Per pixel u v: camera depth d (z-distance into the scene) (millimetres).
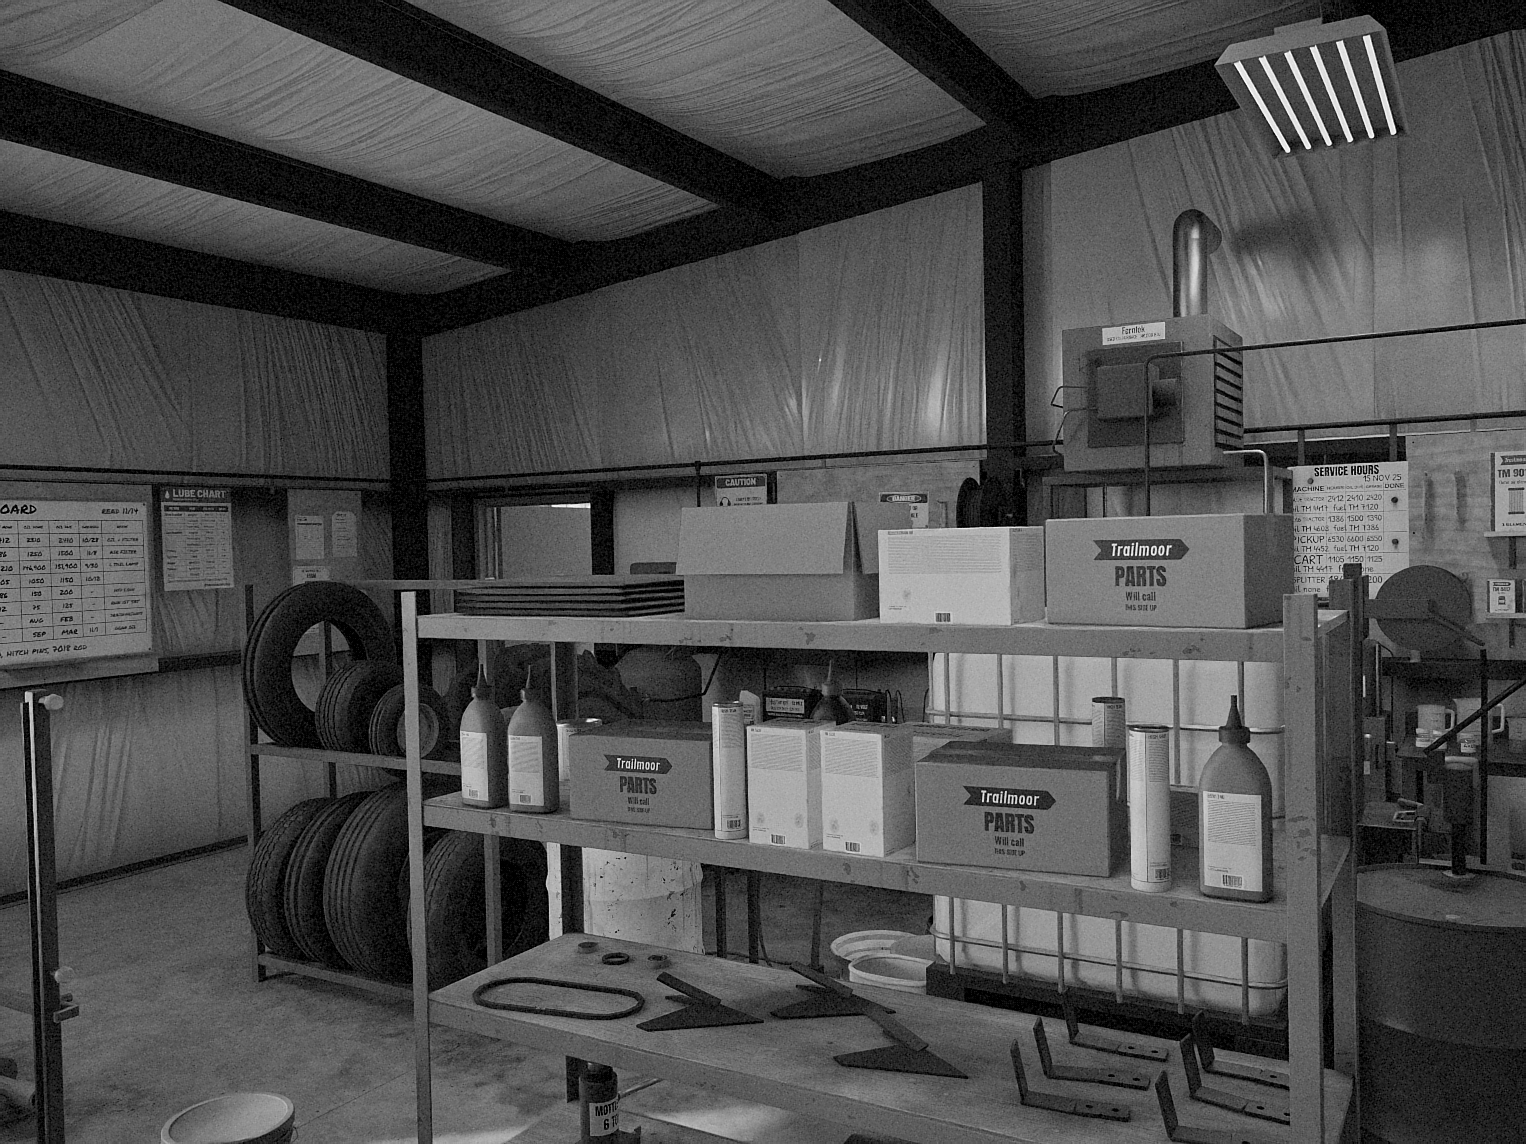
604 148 5729
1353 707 2049
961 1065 2147
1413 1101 3077
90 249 6759
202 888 6791
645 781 2266
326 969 5078
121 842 7113
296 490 7880
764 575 2132
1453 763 3434
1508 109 5464
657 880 4393
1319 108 4640
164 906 6465
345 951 4803
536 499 8392
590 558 9702
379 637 5500
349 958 4827
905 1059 2139
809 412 7302
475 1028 2445
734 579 2160
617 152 5813
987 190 6477
